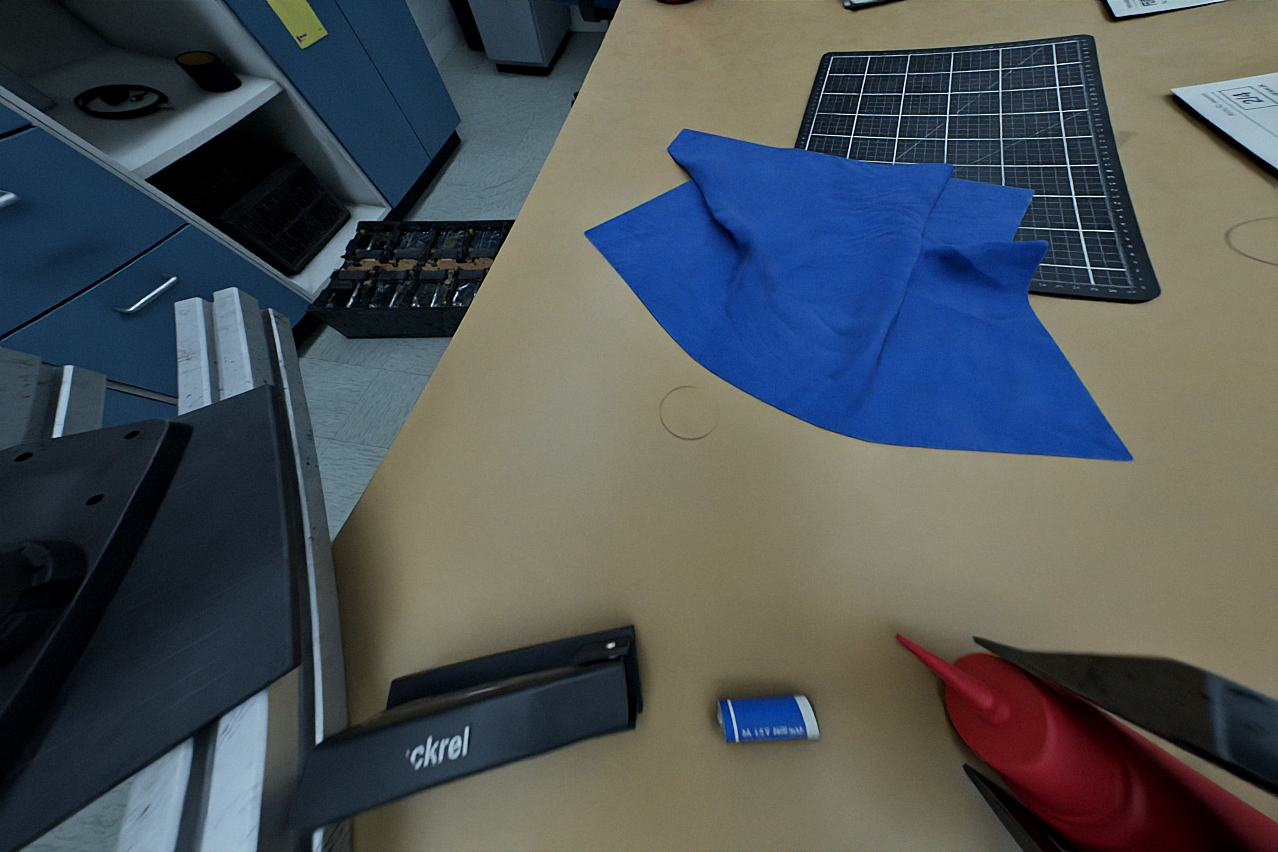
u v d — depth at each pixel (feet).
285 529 0.638
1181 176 1.127
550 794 0.568
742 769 0.567
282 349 0.975
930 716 0.589
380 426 3.706
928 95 1.444
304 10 3.962
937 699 0.598
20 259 2.698
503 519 0.766
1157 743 0.582
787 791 0.556
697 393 0.891
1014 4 1.697
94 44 3.988
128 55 3.990
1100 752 0.460
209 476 0.693
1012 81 1.423
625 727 0.511
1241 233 1.014
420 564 0.733
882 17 1.796
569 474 0.806
